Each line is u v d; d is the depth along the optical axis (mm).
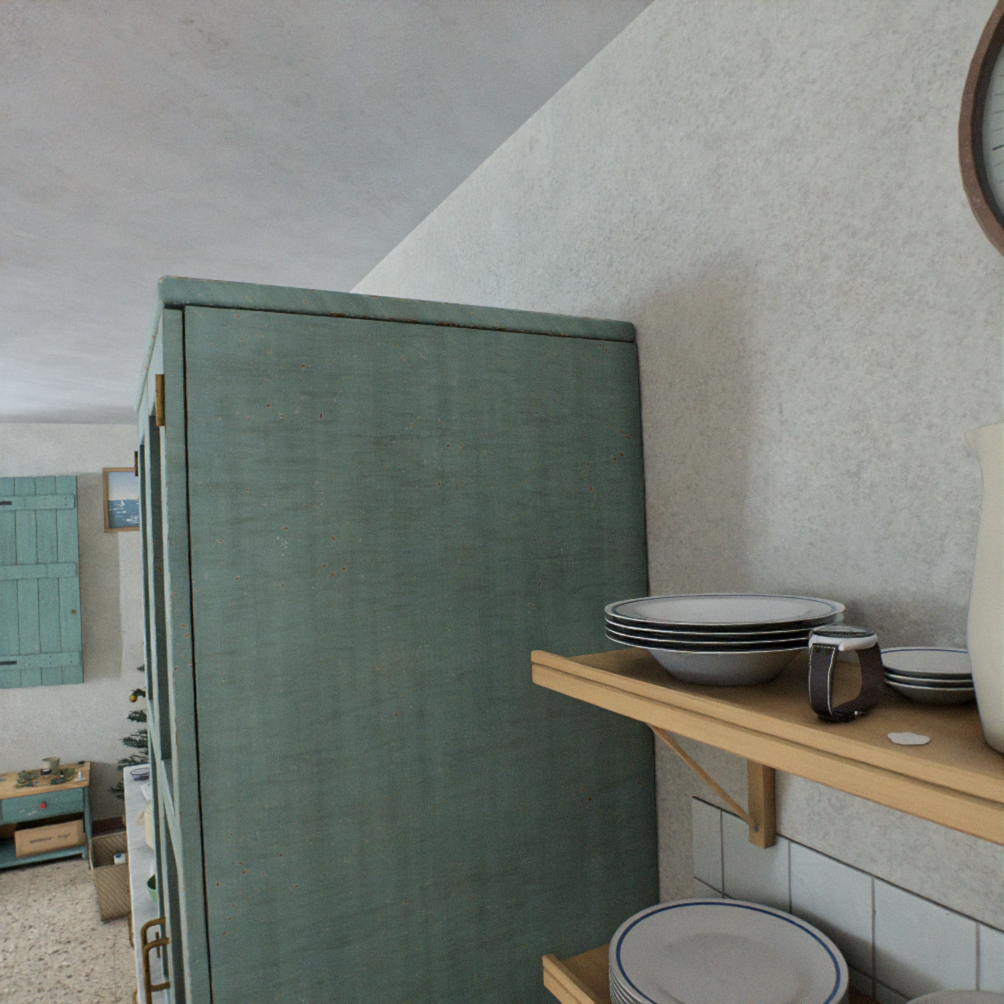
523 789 876
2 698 4257
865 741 432
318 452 779
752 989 648
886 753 415
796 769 471
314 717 767
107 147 1235
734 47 813
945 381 618
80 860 4061
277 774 747
